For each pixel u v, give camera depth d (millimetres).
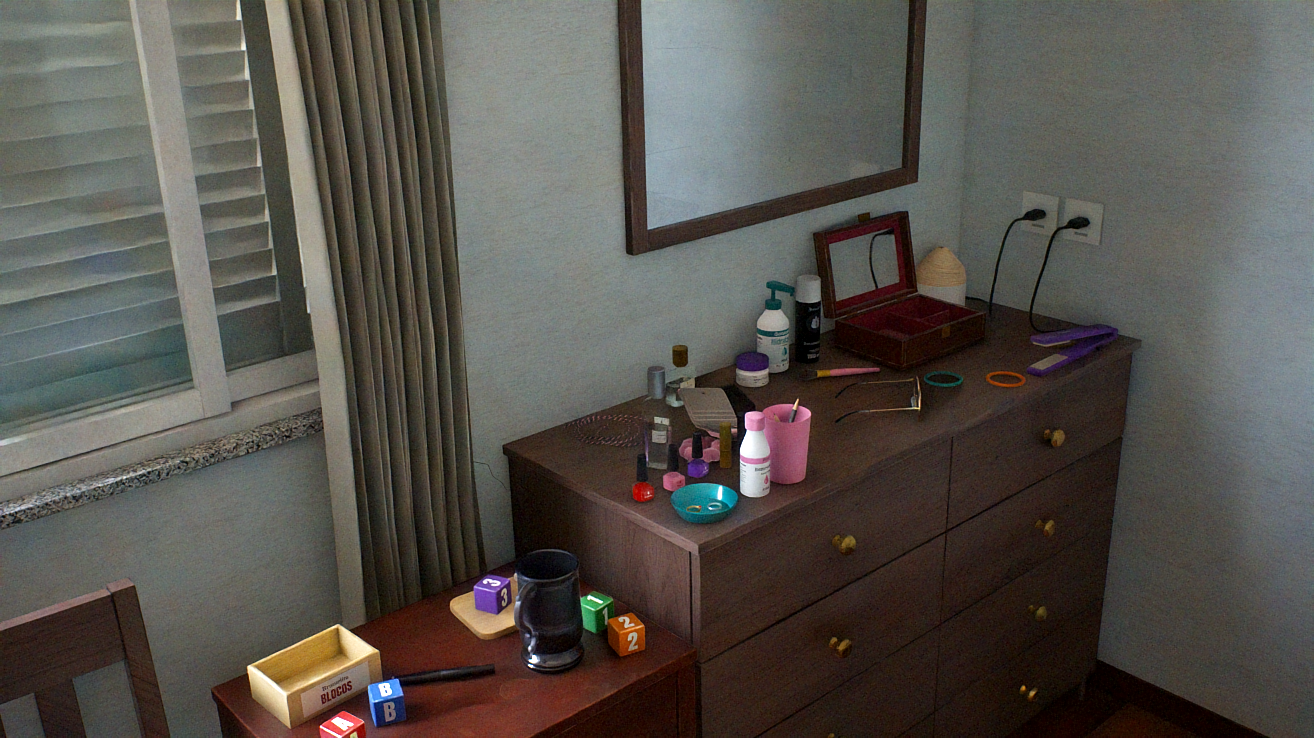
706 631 1823
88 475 1653
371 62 1651
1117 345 2447
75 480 1643
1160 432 2549
